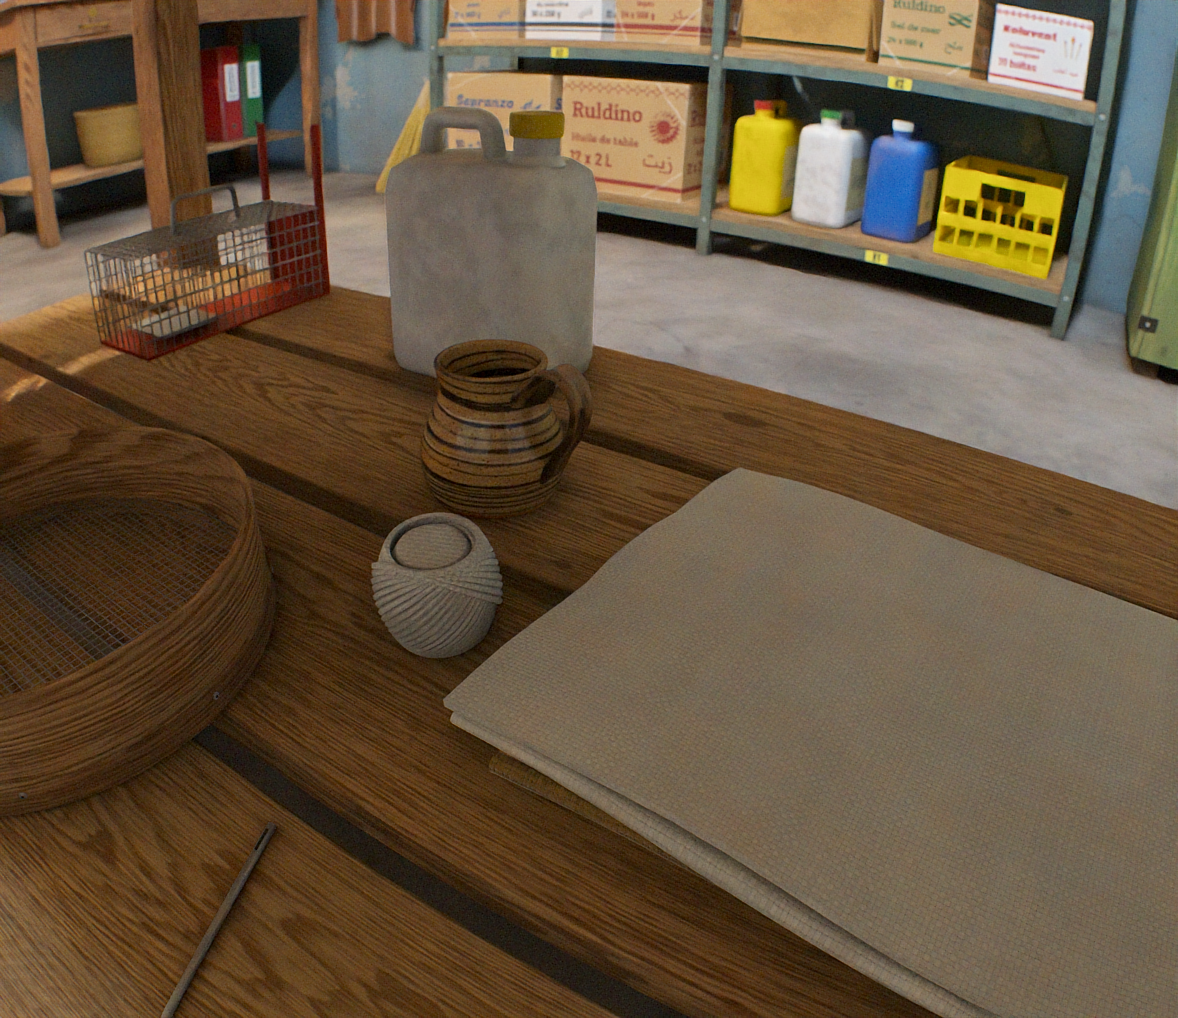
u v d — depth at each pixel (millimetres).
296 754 380
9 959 260
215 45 2924
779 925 312
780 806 320
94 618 459
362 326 890
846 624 428
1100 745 347
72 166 2530
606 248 2079
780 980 290
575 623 421
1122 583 523
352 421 688
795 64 1717
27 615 448
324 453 639
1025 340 1654
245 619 415
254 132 2868
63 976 260
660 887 328
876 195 1795
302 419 689
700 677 385
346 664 437
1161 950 250
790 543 491
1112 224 1845
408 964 290
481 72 2205
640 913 317
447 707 378
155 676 351
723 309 1686
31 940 271
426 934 303
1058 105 1470
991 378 1445
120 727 341
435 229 684
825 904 279
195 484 526
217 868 319
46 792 324
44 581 495
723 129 2128
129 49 2612
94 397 754
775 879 290
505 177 638
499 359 584
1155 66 1614
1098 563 544
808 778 334
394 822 350
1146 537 576
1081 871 288
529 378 524
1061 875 287
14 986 251
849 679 391
